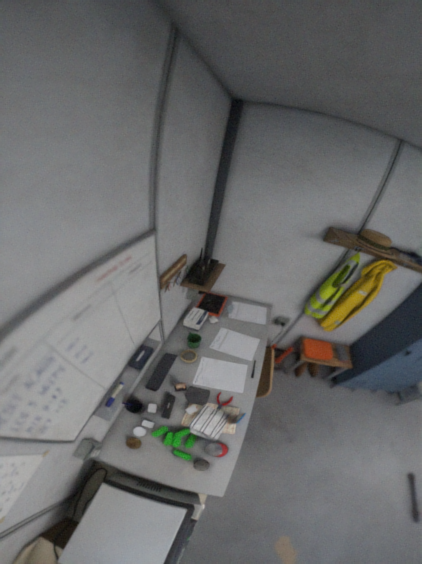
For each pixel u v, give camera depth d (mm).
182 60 221
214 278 1185
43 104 114
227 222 1219
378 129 538
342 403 1561
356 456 1027
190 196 768
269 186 983
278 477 930
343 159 747
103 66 123
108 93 178
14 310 239
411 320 1081
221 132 724
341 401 1582
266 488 841
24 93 82
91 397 497
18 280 236
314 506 646
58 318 330
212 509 666
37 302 275
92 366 483
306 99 470
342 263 1196
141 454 606
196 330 1315
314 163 815
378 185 779
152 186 486
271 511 645
